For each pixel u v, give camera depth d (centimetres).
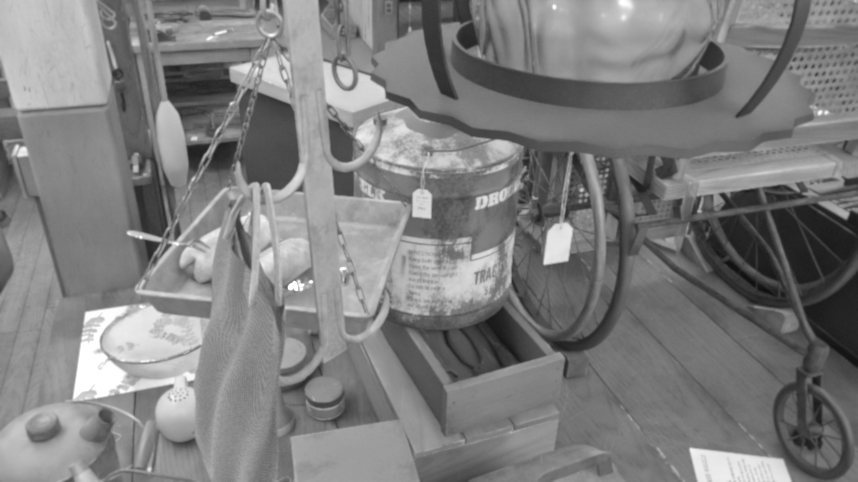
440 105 57.7
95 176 159.4
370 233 111.3
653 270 190.4
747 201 178.4
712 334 166.8
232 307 64.0
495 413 119.8
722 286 184.6
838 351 164.0
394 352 135.9
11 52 142.3
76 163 156.8
